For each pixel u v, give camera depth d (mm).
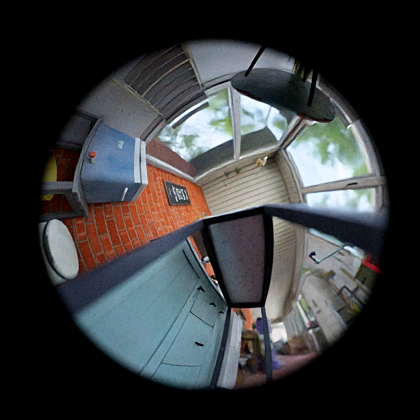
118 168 189
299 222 92
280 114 355
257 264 348
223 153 1157
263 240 322
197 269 417
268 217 271
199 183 2023
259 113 408
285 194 1600
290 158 1034
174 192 1064
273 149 1183
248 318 1982
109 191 200
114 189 218
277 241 1856
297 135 558
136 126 231
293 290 1571
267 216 271
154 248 117
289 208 116
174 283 250
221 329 262
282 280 1914
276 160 1444
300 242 1423
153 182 743
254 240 335
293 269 1735
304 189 994
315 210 56
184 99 192
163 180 894
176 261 320
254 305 385
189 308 222
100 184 132
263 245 325
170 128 434
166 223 793
